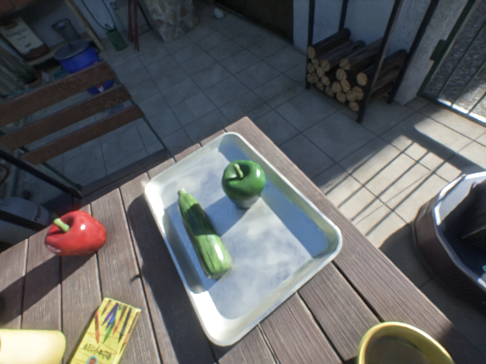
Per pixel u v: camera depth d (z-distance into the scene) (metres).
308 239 0.362
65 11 2.894
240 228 0.396
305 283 0.329
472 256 0.703
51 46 3.010
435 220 0.786
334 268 0.333
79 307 0.375
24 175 1.797
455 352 0.259
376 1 1.241
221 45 2.410
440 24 1.040
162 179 0.486
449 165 1.140
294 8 1.819
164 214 0.440
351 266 0.330
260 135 0.519
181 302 0.348
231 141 0.517
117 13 2.772
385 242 0.996
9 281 0.430
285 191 0.415
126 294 0.372
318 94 1.647
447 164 1.145
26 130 0.687
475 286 0.685
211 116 1.749
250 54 2.177
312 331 0.295
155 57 2.566
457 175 1.103
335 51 1.443
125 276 0.390
